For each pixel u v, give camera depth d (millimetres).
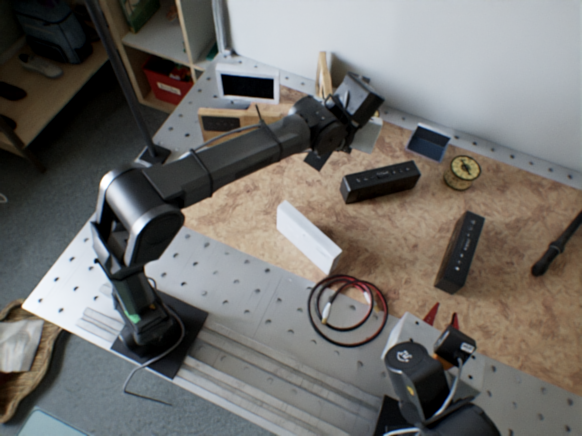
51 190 1832
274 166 1033
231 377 757
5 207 1782
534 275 908
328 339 829
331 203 989
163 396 1454
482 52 908
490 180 1040
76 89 1868
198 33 1641
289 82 1175
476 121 1066
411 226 968
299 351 823
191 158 482
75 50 1873
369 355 825
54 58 1892
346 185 938
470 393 587
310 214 972
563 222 990
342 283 894
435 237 956
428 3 869
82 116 2039
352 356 823
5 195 1810
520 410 788
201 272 893
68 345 1522
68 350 1514
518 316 875
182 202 495
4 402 1418
